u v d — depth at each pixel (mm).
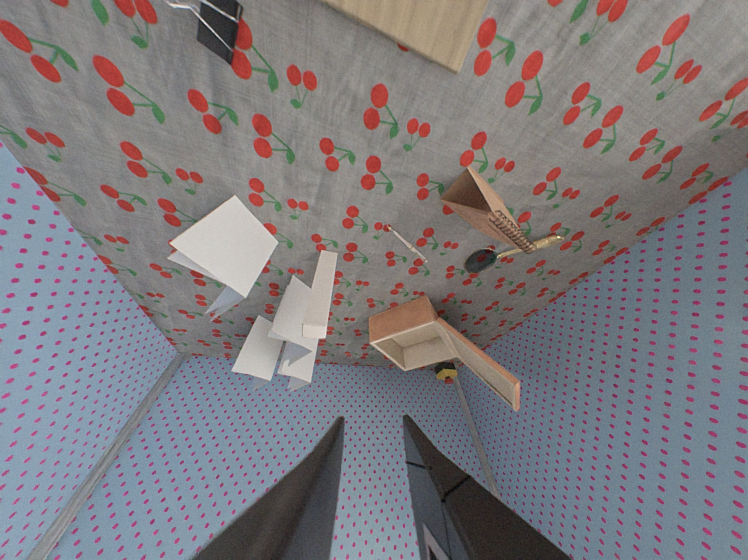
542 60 235
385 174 312
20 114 237
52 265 321
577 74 246
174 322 540
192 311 512
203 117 250
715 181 358
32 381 322
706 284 360
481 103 259
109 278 408
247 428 586
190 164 285
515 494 600
